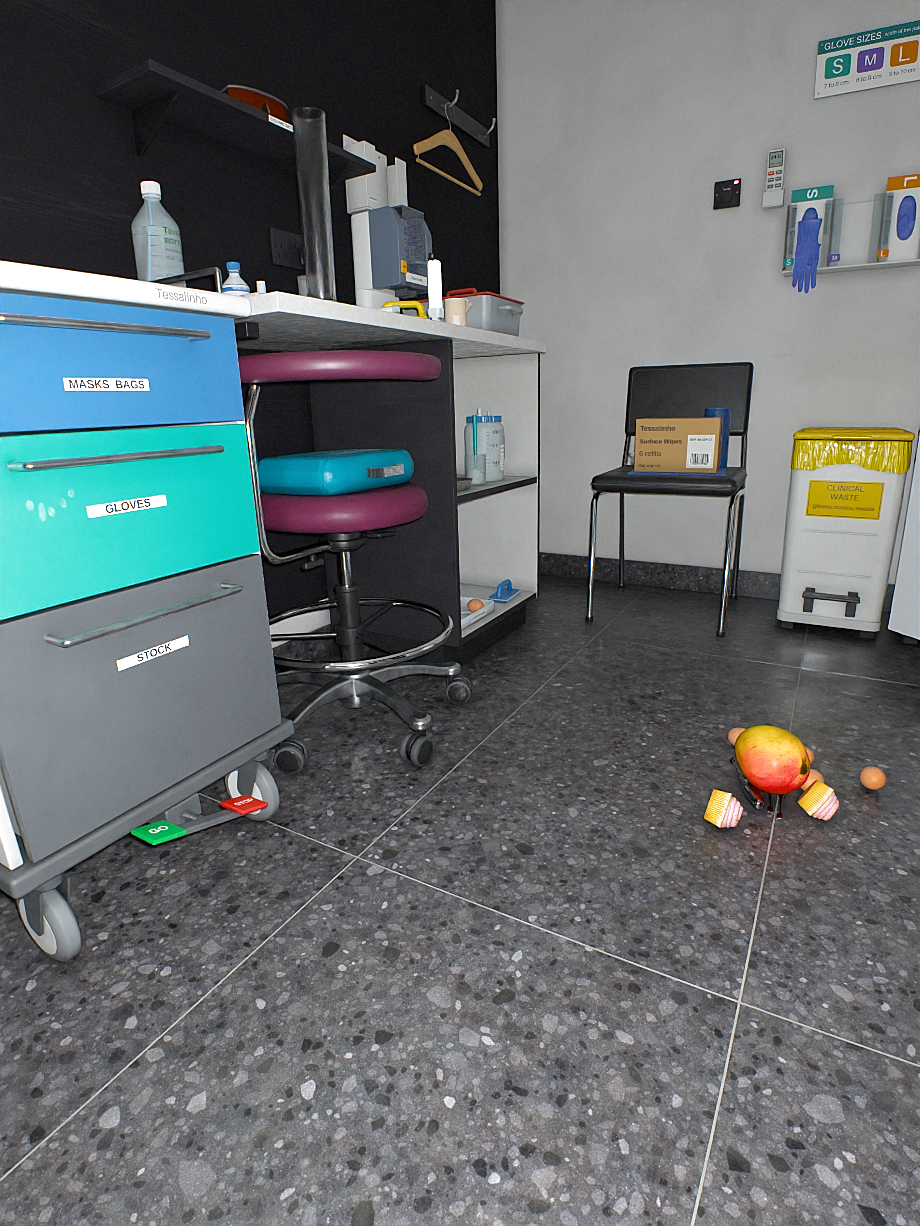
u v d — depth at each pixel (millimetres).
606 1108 658
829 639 1972
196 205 1376
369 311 1206
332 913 942
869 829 1084
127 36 1189
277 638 1437
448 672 1583
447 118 2054
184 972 841
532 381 1952
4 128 1038
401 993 805
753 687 1655
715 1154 609
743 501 2260
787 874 988
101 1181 595
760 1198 569
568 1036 741
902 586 1659
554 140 2336
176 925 922
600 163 2282
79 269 1183
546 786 1250
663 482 1976
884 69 1813
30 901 810
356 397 1663
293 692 1709
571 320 2490
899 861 1003
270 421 1645
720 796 1095
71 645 726
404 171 1863
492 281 2537
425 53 1986
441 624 1725
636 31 2107
